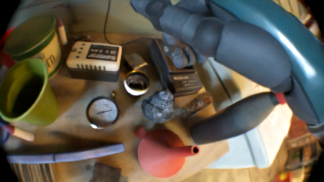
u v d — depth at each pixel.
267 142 0.309
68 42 0.288
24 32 0.120
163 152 0.197
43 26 0.145
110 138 0.221
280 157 1.607
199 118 0.327
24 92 0.138
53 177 0.115
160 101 0.229
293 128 1.964
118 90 0.280
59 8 0.220
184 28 0.055
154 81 0.333
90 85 0.258
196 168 0.250
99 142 0.209
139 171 0.208
